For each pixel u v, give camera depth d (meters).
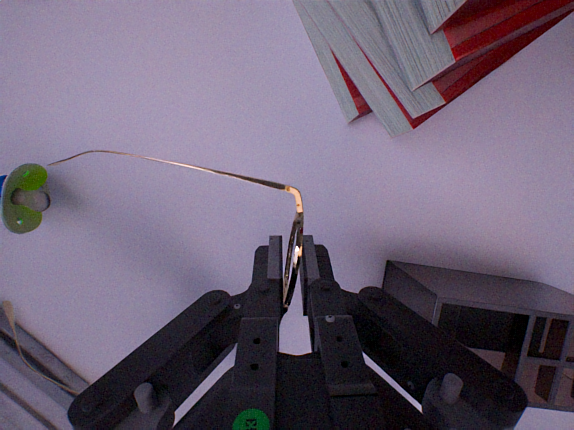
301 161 0.315
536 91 0.317
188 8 0.296
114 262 0.319
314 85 0.308
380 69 0.217
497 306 0.228
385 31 0.176
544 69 0.315
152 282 0.323
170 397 0.108
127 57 0.299
